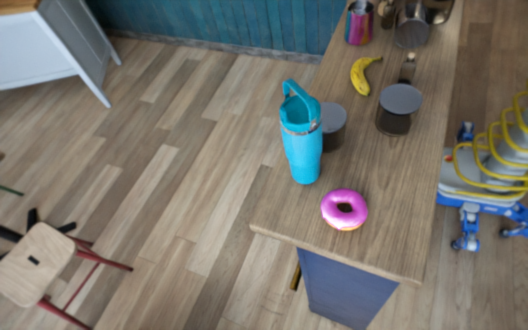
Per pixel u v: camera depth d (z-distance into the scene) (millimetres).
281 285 1710
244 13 2453
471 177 1569
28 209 2278
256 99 2511
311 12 2230
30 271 1495
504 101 2118
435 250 1682
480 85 2222
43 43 2516
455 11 1094
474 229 1464
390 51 1038
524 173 1375
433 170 786
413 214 734
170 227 2012
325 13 2196
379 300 948
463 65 2348
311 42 2429
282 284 1712
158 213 2082
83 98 2869
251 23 2502
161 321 1712
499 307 1500
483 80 2242
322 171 835
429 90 924
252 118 2407
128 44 3227
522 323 1461
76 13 2449
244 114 2444
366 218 746
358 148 856
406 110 782
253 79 2644
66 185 2342
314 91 998
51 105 2891
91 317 1784
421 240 700
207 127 2431
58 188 2339
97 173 2356
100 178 2325
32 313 1854
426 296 1572
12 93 3093
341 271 861
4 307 1905
